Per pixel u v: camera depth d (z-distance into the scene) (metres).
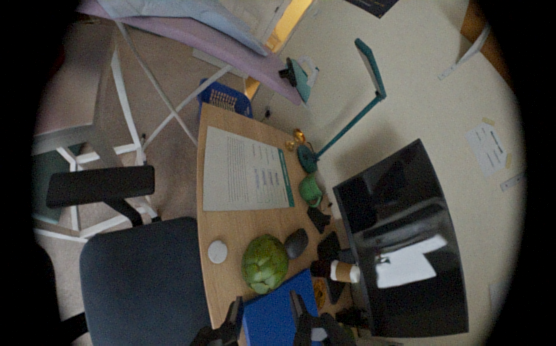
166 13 0.155
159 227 0.327
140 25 0.126
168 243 0.328
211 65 1.461
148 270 0.256
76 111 0.079
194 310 0.297
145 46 0.812
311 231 0.433
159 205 0.640
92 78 0.101
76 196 0.096
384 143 0.428
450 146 0.237
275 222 0.343
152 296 0.234
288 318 0.229
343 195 0.395
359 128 0.512
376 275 0.300
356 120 0.397
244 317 0.181
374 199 0.323
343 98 0.569
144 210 0.452
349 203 0.379
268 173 0.396
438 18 0.182
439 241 0.187
